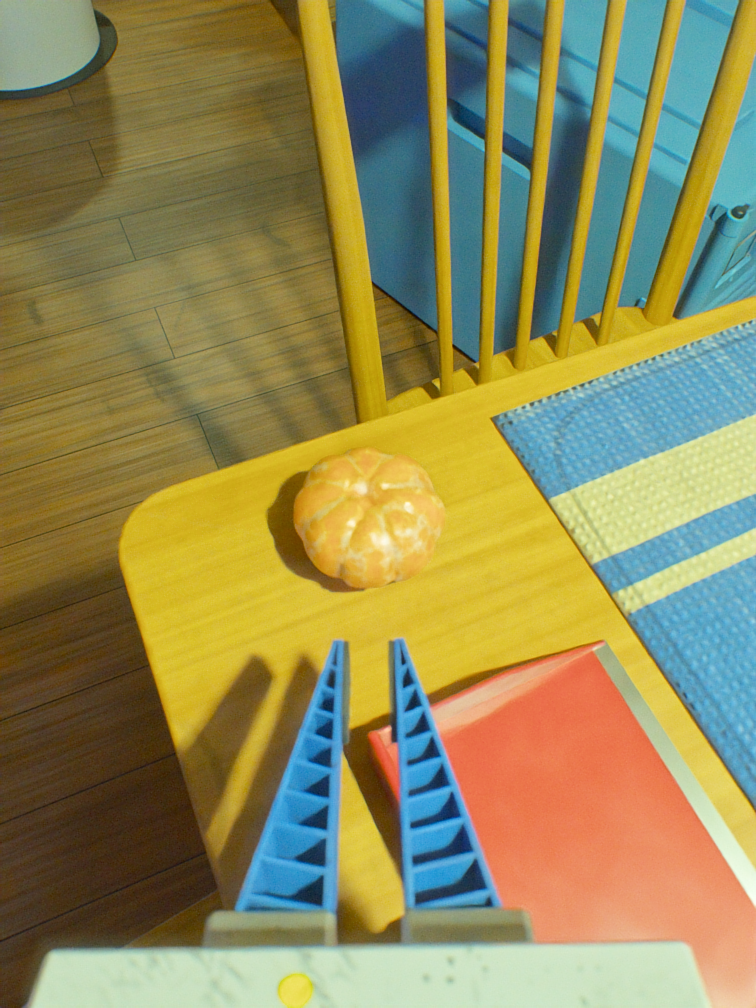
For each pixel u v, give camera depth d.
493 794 0.294
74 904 0.941
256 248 1.522
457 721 0.308
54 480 1.242
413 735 0.229
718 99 0.668
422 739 0.217
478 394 0.393
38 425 1.294
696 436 0.380
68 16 1.682
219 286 1.467
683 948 0.145
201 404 1.327
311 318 1.433
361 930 0.272
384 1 1.058
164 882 0.957
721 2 1.052
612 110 0.932
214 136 1.693
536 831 0.288
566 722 0.309
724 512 0.359
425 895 0.185
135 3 1.953
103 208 1.566
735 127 0.927
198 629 0.326
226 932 0.164
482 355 0.749
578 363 0.406
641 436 0.379
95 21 1.800
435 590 0.338
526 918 0.167
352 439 0.377
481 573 0.343
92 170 1.624
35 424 1.295
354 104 1.214
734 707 0.312
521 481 0.368
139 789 1.011
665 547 0.348
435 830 0.190
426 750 0.220
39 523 1.202
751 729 0.308
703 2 1.054
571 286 0.742
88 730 1.047
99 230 1.534
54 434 1.286
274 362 1.378
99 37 1.830
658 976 0.141
